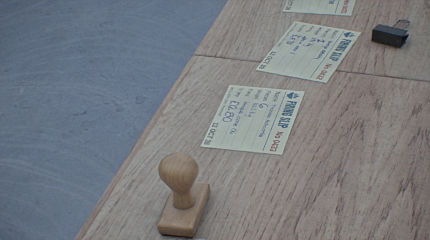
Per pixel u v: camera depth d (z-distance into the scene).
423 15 1.074
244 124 0.938
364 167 0.877
